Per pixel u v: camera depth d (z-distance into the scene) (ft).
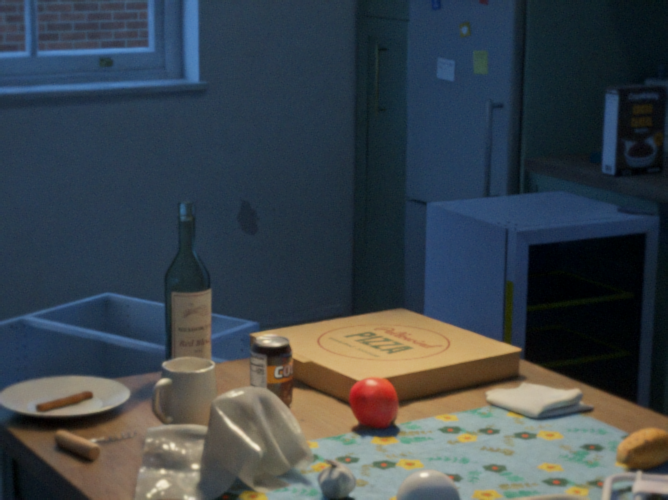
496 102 16.244
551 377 8.410
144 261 17.949
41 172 17.082
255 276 18.771
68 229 17.377
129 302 12.659
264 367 7.612
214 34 17.872
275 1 18.207
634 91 14.884
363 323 8.897
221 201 18.332
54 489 6.968
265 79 18.333
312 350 8.330
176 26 18.104
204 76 17.906
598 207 14.386
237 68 18.110
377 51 18.208
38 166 17.050
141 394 8.024
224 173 18.282
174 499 6.588
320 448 7.232
